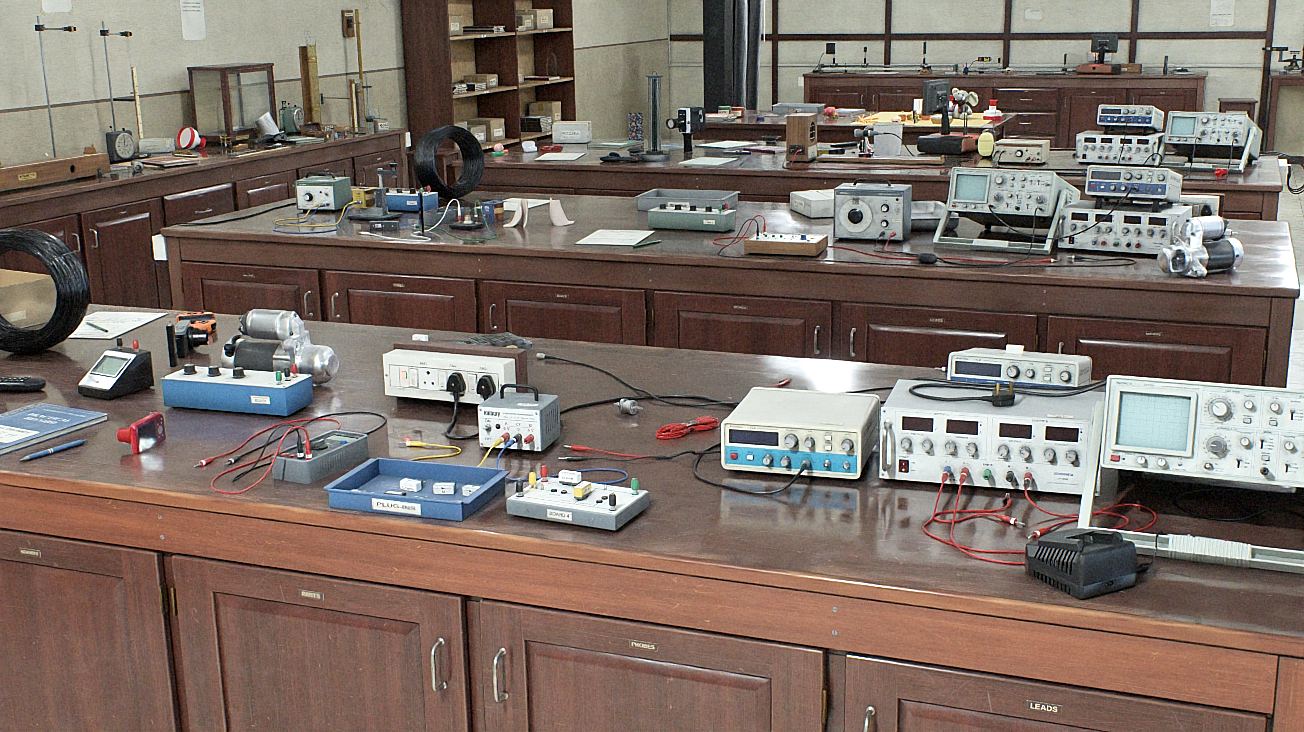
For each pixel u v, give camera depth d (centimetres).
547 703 242.4
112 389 319.4
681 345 486.4
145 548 266.7
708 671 230.6
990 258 465.3
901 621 216.4
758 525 239.5
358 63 1017.3
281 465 265.0
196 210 759.8
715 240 506.5
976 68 1480.7
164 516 262.9
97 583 272.4
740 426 262.5
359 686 255.8
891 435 256.1
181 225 557.9
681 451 278.1
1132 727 207.4
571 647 238.9
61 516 271.9
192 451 283.1
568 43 1270.6
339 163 878.2
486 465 271.9
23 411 307.5
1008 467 251.4
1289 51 1344.7
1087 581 207.9
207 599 263.6
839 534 235.0
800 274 466.7
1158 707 205.3
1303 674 197.0
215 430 296.4
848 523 239.7
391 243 516.2
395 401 315.1
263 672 262.9
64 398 321.8
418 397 308.2
